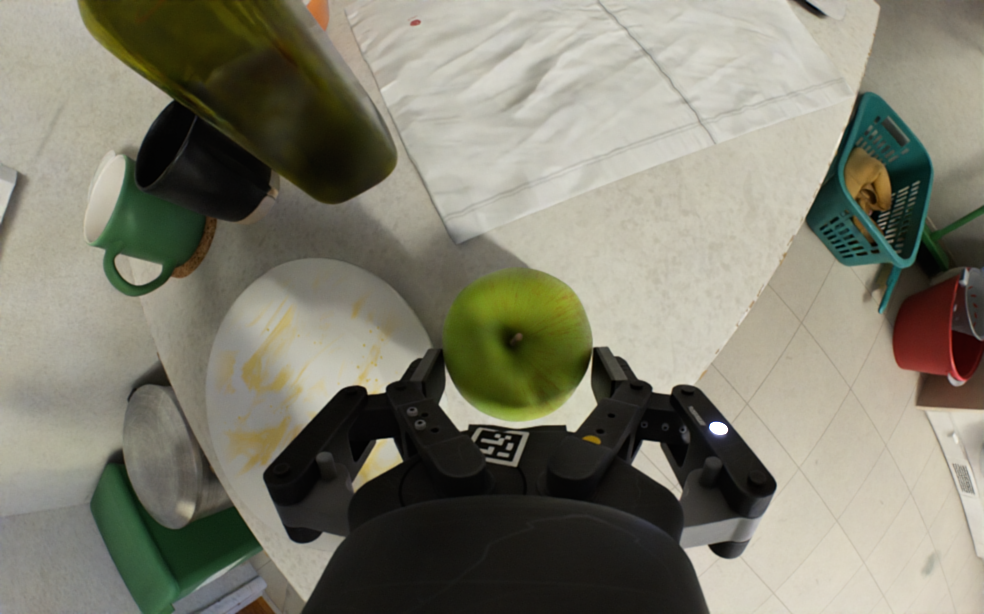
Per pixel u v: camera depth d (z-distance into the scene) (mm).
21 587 304
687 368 178
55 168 270
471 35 256
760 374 738
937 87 294
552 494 73
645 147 203
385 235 242
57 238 321
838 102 163
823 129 168
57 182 282
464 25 260
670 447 106
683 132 198
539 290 144
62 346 411
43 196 274
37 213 277
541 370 139
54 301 362
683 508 68
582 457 75
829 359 671
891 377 572
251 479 220
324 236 255
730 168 188
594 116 216
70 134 264
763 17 190
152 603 509
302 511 82
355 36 292
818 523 577
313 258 231
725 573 643
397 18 283
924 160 437
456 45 257
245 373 243
